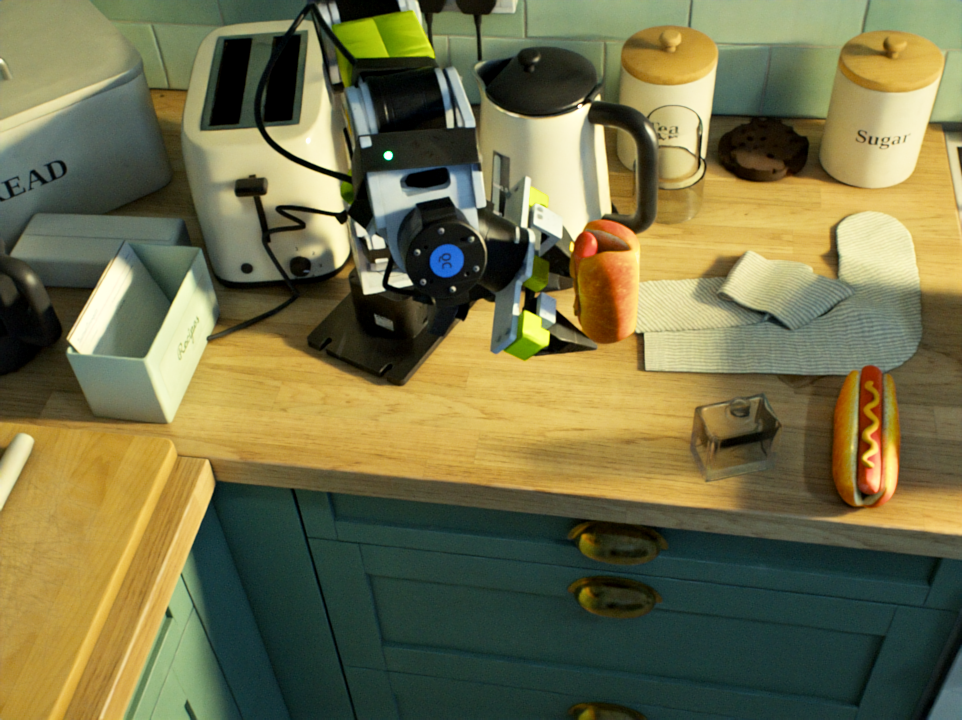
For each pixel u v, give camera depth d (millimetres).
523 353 849
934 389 1145
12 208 1341
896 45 1274
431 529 1245
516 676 1442
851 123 1315
